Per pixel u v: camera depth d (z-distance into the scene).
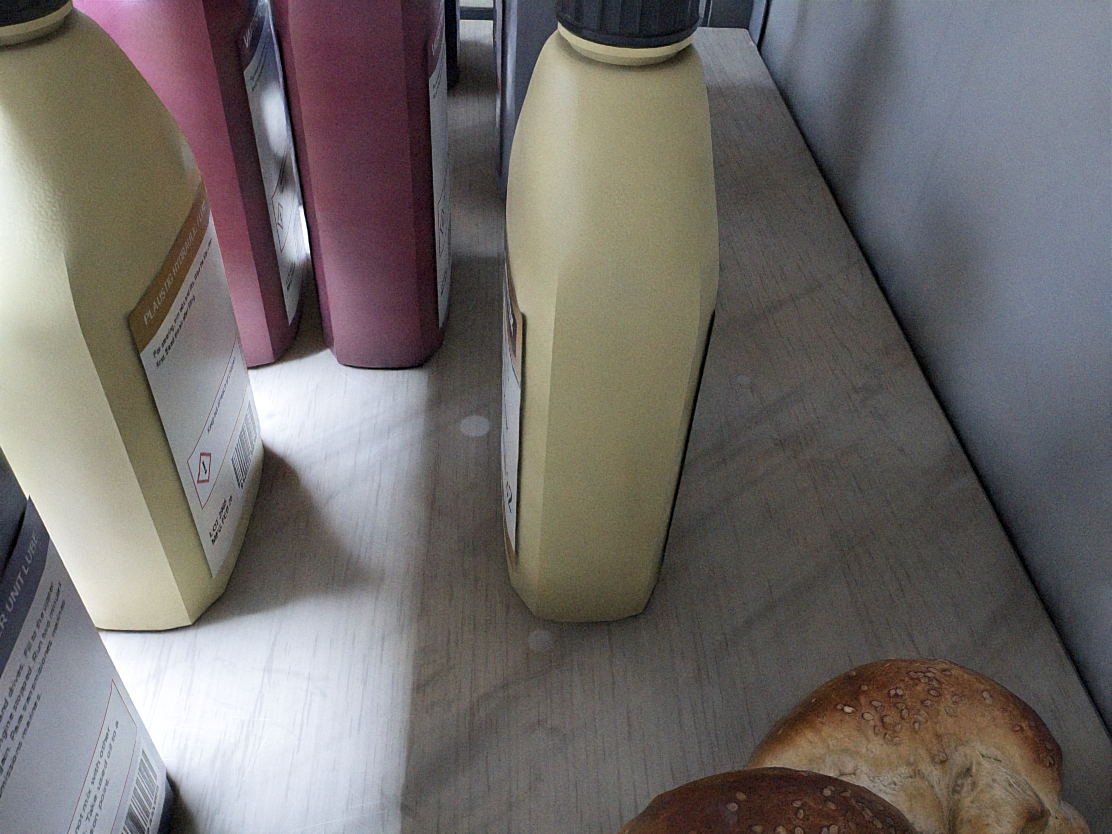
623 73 0.247
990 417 0.433
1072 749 0.335
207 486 0.332
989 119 0.434
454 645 0.352
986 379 0.437
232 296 0.427
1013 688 0.352
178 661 0.341
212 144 0.377
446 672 0.344
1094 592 0.360
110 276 0.258
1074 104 0.372
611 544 0.328
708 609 0.370
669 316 0.262
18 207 0.241
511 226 0.289
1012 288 0.415
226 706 0.330
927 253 0.495
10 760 0.195
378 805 0.307
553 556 0.333
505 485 0.356
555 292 0.259
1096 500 0.358
